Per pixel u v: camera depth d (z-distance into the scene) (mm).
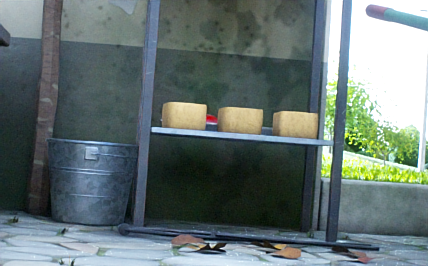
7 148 2473
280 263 1678
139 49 2512
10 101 2477
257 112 2146
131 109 2506
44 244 1682
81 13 2501
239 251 1869
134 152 2234
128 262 1523
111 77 2503
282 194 2538
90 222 2178
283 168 2540
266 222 2533
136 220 2094
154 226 2332
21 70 2482
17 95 2479
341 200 2554
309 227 2543
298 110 2548
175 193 2512
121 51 2507
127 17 2511
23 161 2476
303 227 2448
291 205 2540
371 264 1739
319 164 2551
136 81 2509
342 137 2142
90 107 2496
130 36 2511
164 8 2521
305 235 2371
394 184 2574
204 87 2526
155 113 2512
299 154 2545
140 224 2095
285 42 2550
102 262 1491
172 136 2421
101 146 2163
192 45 2525
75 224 2180
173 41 2521
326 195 2550
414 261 1852
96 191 2173
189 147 2518
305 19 2556
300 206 2542
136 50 2511
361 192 2560
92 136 2495
